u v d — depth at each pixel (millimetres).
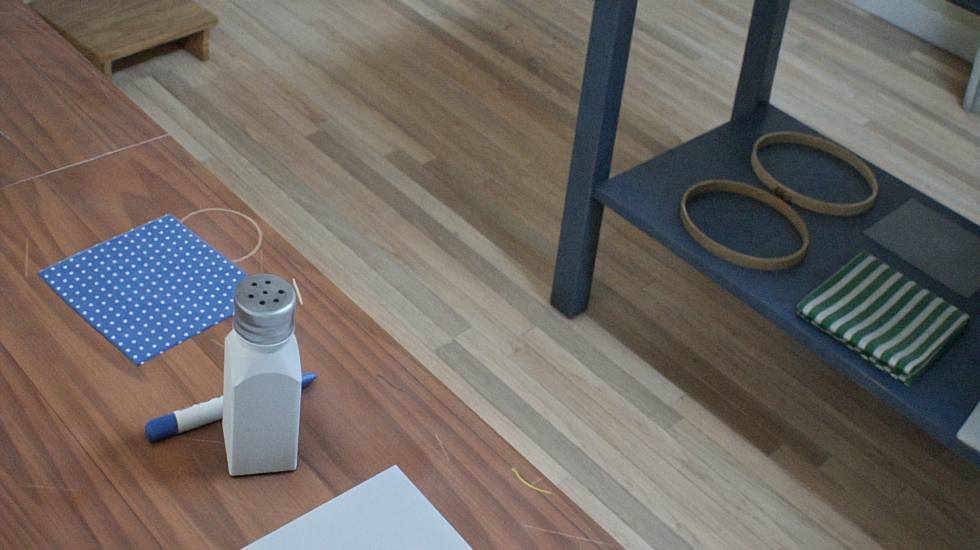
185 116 2869
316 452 826
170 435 813
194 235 998
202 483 787
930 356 2079
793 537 2091
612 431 2233
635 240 2758
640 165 2460
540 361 2360
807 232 2321
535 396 2275
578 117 2347
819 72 3666
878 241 2369
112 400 833
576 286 2451
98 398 833
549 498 827
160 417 810
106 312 904
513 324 2438
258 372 768
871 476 2250
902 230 2419
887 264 2312
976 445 1909
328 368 896
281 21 3350
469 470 836
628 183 2395
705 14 3882
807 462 2252
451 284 2511
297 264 990
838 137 3339
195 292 940
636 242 2752
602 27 2259
